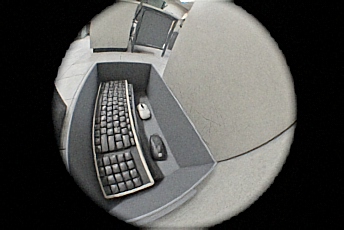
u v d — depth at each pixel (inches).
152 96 15.44
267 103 3.73
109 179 4.01
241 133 5.86
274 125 3.25
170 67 13.66
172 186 5.12
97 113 7.17
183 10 102.21
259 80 3.99
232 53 5.25
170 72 13.90
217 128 8.10
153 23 29.30
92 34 16.25
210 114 8.69
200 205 2.74
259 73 3.84
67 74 10.41
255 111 4.68
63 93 7.80
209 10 4.77
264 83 3.69
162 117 12.93
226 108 7.01
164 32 36.73
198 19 6.51
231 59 5.53
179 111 9.01
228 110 6.86
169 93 10.18
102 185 3.41
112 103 9.17
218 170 6.29
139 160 6.74
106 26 17.80
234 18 3.39
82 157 3.16
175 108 9.57
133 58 32.10
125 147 6.74
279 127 2.85
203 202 2.92
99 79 10.52
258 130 4.48
